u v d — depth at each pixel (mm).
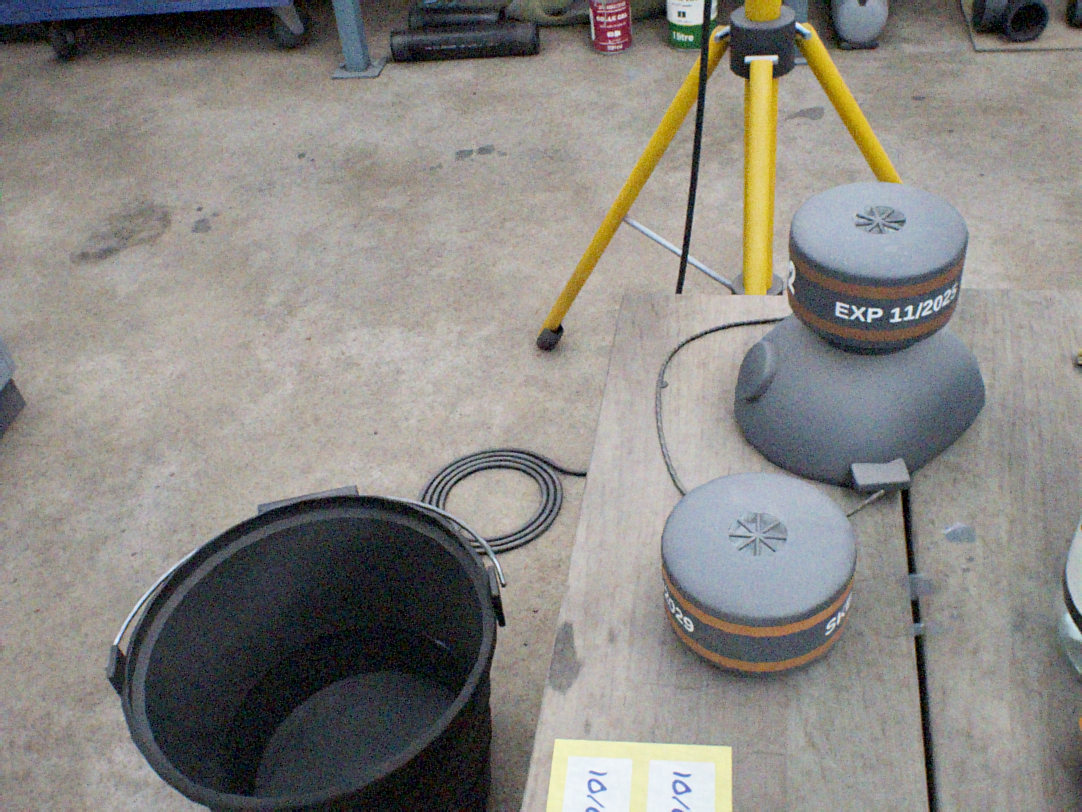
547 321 1426
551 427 1350
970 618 464
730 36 962
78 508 1338
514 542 1207
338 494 952
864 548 499
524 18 2275
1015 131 1753
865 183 514
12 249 1838
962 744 421
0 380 1438
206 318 1614
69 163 2058
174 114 2165
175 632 903
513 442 1338
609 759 433
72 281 1737
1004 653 449
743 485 461
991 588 474
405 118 2029
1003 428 546
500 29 2146
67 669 1152
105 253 1789
